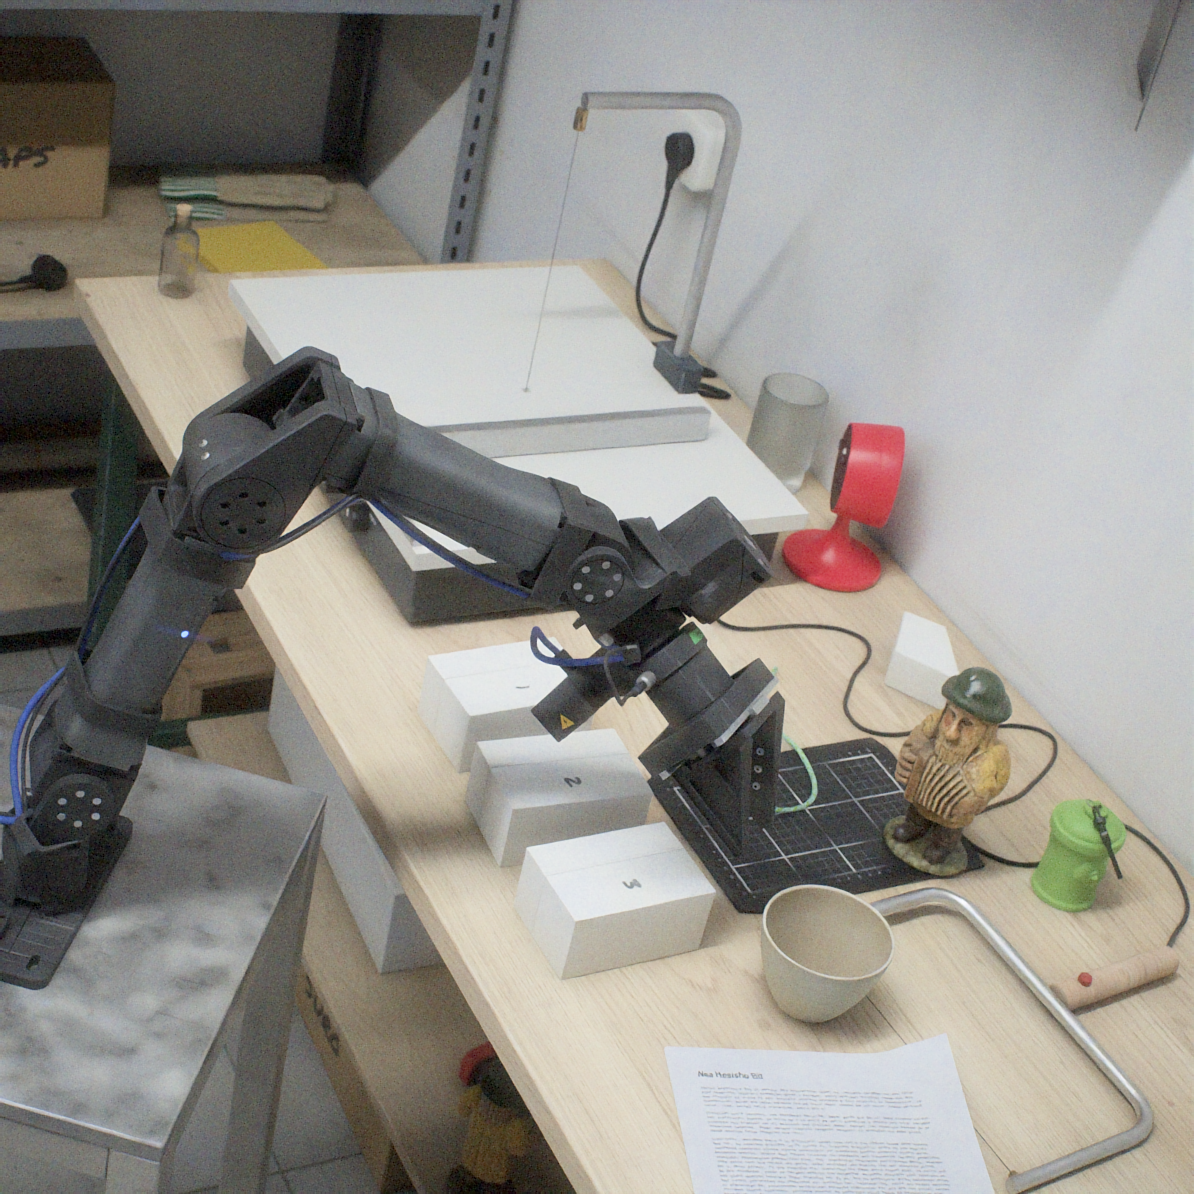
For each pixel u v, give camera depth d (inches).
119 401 94.04
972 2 78.95
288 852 65.87
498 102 113.48
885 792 73.62
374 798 68.39
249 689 121.31
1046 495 78.29
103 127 115.08
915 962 66.94
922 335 83.74
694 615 60.71
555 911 63.02
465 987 63.37
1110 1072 63.92
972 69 79.37
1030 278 77.79
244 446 54.78
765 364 93.69
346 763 69.96
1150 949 69.64
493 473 57.52
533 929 64.43
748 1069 61.74
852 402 88.31
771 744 62.56
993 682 67.29
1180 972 68.98
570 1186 86.77
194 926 62.48
